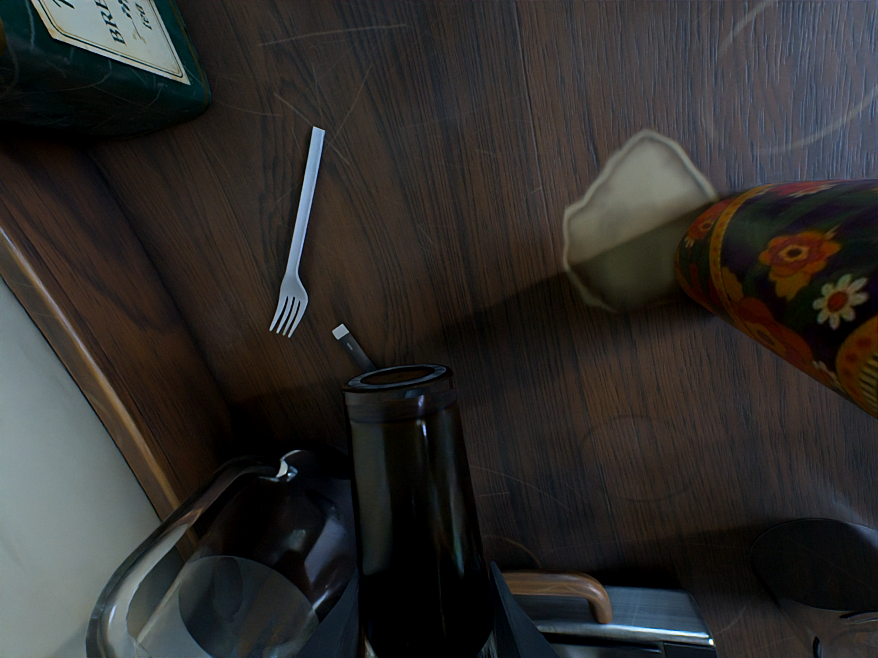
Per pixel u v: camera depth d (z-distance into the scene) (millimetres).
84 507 283
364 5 226
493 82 225
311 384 326
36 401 270
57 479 272
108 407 271
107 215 292
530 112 226
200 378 330
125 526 303
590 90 217
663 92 212
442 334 285
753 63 203
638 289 246
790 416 256
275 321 298
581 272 249
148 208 299
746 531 288
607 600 290
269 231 285
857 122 204
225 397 349
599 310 255
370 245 272
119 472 304
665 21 204
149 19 224
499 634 197
